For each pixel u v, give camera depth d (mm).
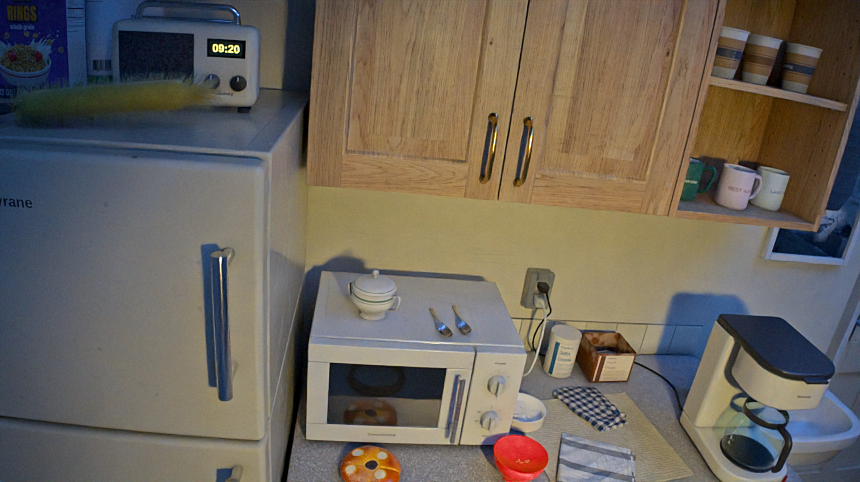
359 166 1132
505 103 1108
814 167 1287
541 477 1212
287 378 1195
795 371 1090
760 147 1498
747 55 1241
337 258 1553
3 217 696
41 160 674
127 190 700
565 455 1270
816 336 1826
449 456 1248
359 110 1095
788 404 1113
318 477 1143
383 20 1030
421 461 1224
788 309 1766
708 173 1517
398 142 1124
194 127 862
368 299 1206
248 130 878
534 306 1609
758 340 1205
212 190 711
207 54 944
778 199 1333
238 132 858
